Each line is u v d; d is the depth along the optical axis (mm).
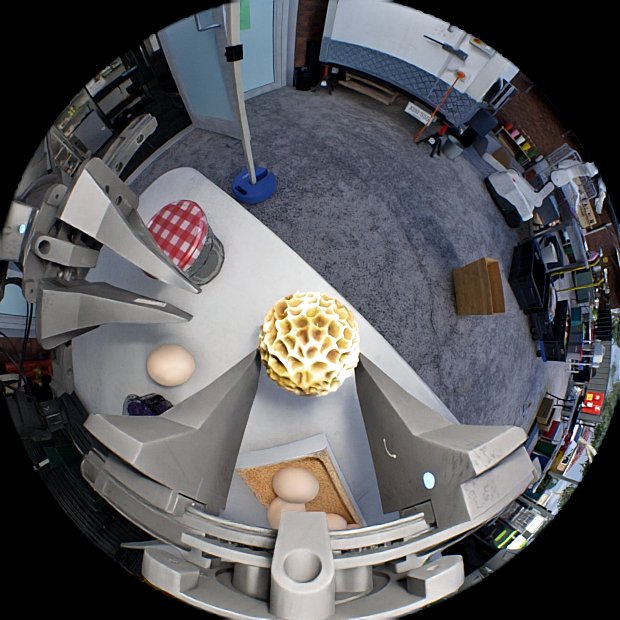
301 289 192
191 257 119
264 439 177
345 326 75
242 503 163
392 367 194
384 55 395
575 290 1592
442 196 1082
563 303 739
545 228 809
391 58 400
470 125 802
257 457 154
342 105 1111
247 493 166
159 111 981
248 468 146
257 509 164
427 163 1108
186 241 118
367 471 182
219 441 52
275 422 180
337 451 182
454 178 1128
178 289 182
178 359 145
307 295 90
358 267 972
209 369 178
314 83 1075
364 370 81
